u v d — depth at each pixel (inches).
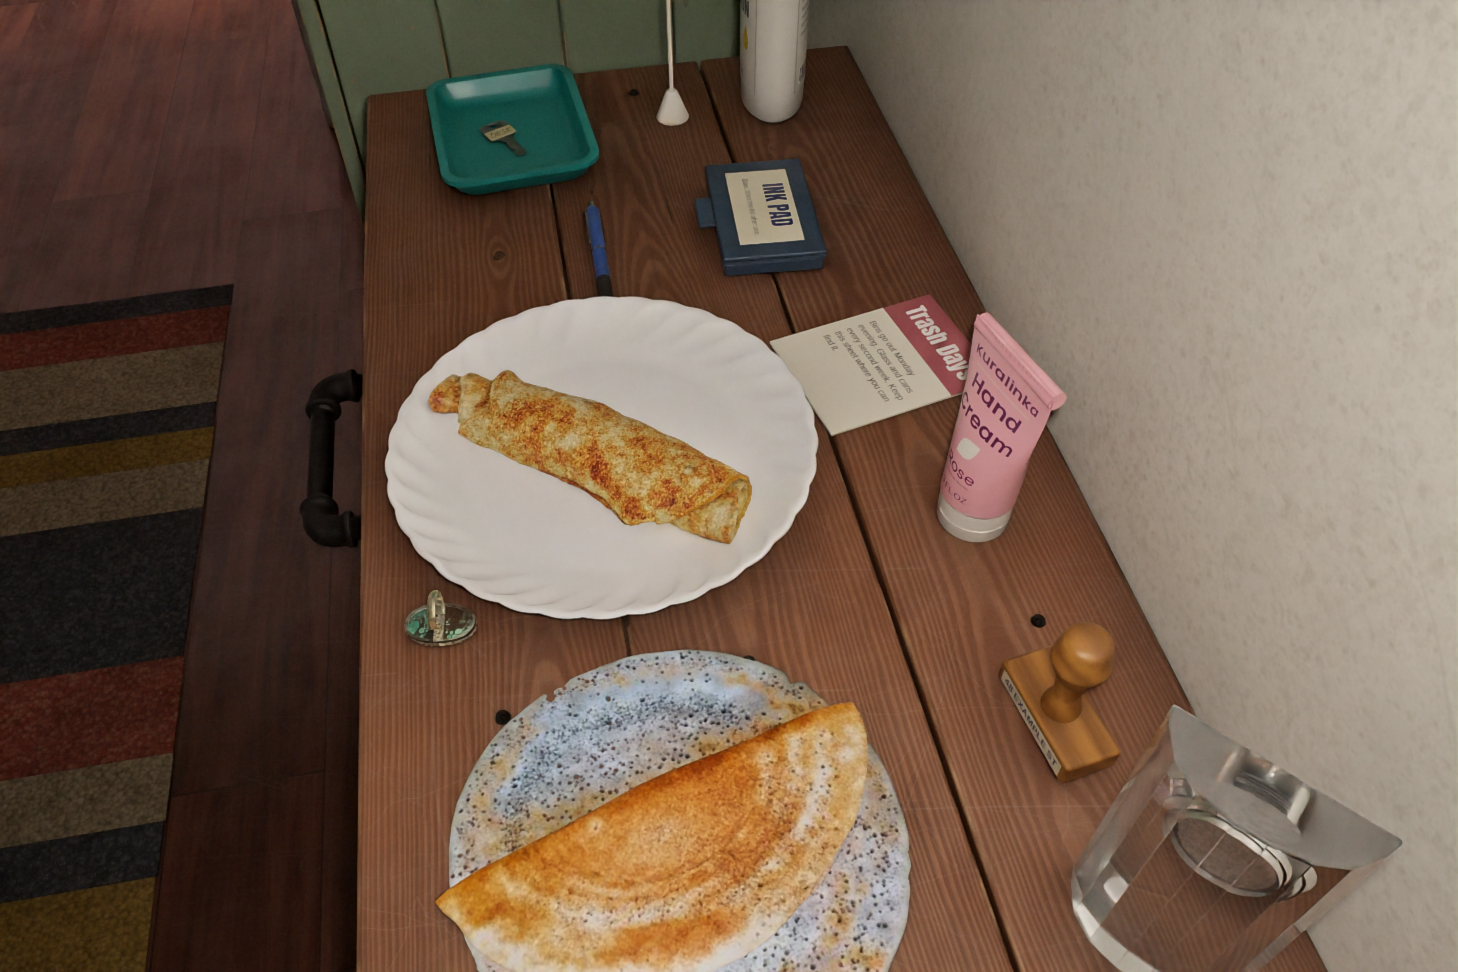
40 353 75.83
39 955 50.33
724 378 27.95
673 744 21.84
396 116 36.14
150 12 106.53
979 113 28.71
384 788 21.30
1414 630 16.01
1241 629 20.42
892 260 31.40
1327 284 16.75
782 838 20.41
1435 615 15.55
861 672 22.94
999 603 24.00
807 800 20.82
